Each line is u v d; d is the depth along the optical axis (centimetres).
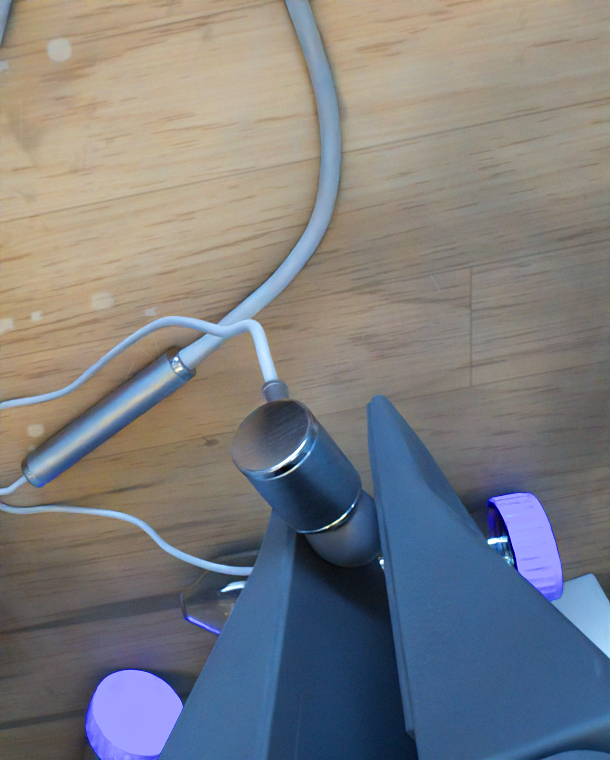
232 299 32.1
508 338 33.5
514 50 28.3
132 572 38.3
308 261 31.5
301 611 15.3
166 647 40.6
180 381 32.4
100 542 37.3
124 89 28.3
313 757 13.7
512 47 28.2
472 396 34.7
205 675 15.0
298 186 30.1
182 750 14.1
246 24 27.5
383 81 28.6
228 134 29.2
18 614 39.1
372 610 17.0
